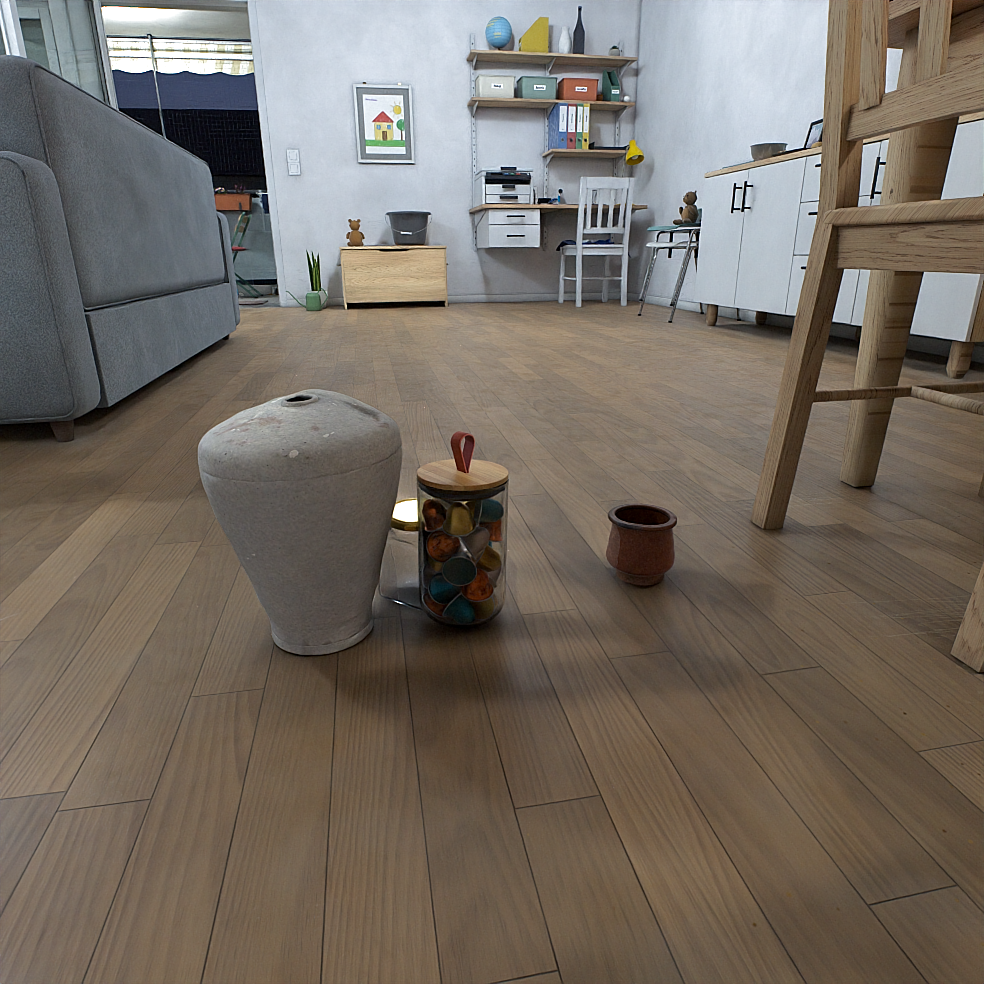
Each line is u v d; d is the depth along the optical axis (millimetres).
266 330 3656
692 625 735
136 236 1844
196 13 5548
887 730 569
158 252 2062
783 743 556
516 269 5514
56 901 423
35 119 1358
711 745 555
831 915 410
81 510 1085
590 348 2841
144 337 1866
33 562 901
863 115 773
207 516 1056
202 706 610
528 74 5029
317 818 487
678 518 1029
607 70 5121
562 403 1816
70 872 443
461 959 388
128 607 783
